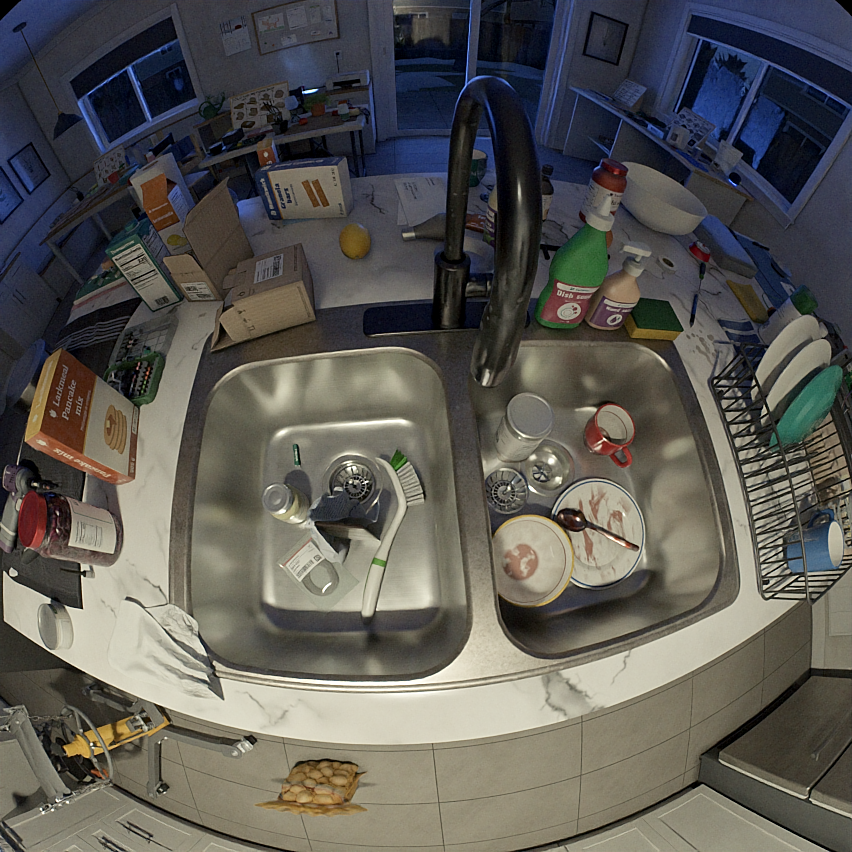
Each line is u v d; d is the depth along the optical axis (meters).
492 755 0.919
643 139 1.730
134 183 0.435
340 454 0.637
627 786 0.780
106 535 0.327
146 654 0.290
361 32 1.482
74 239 1.922
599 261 0.370
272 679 0.311
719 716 0.858
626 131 1.702
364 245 0.527
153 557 0.360
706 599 0.343
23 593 0.293
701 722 0.866
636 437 0.599
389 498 0.602
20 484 0.332
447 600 0.515
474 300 0.519
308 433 0.644
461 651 0.333
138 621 0.319
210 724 0.907
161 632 0.314
